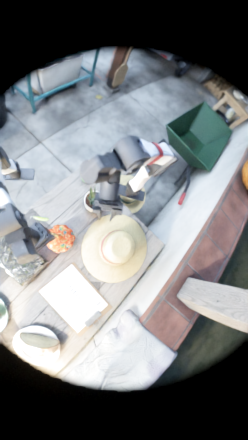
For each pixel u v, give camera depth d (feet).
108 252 2.474
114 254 2.467
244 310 1.231
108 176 1.232
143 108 7.045
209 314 1.673
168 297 2.117
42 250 2.484
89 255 2.669
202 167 4.884
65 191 2.784
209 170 4.712
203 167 4.829
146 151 1.271
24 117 5.230
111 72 5.770
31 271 2.179
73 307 2.440
